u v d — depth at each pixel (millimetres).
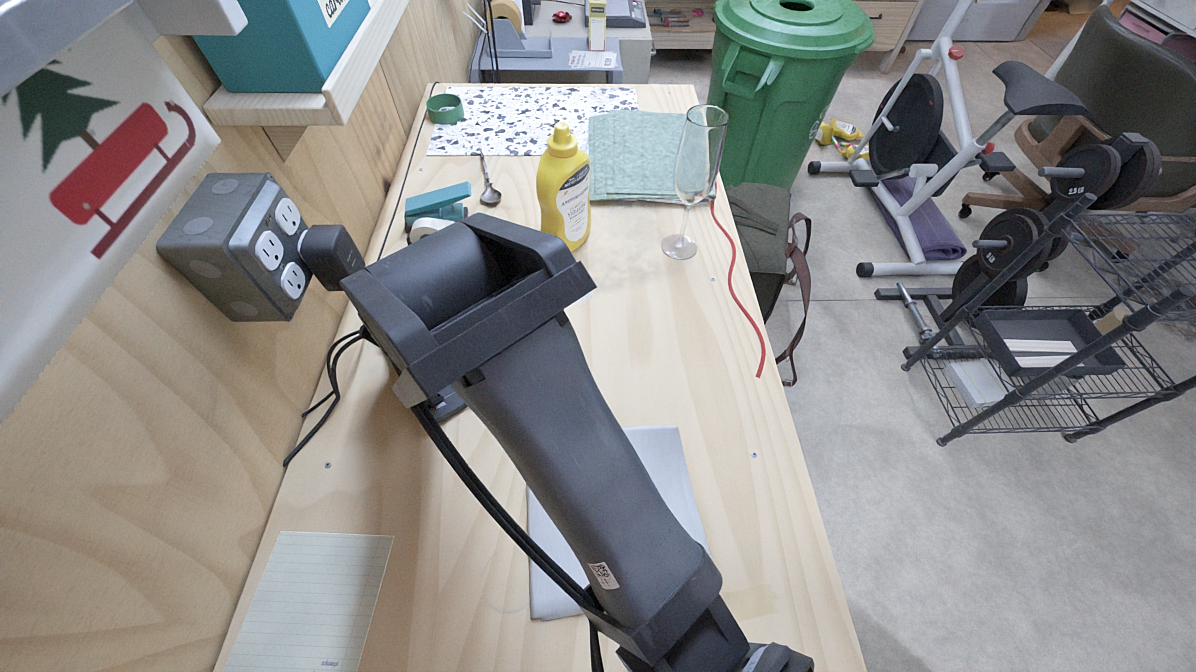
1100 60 1565
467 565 465
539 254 202
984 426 1560
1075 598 1267
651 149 846
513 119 932
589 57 1419
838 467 1466
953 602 1255
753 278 1368
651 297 673
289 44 394
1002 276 1278
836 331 1778
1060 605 1256
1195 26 1929
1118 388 1657
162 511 370
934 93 1799
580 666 419
